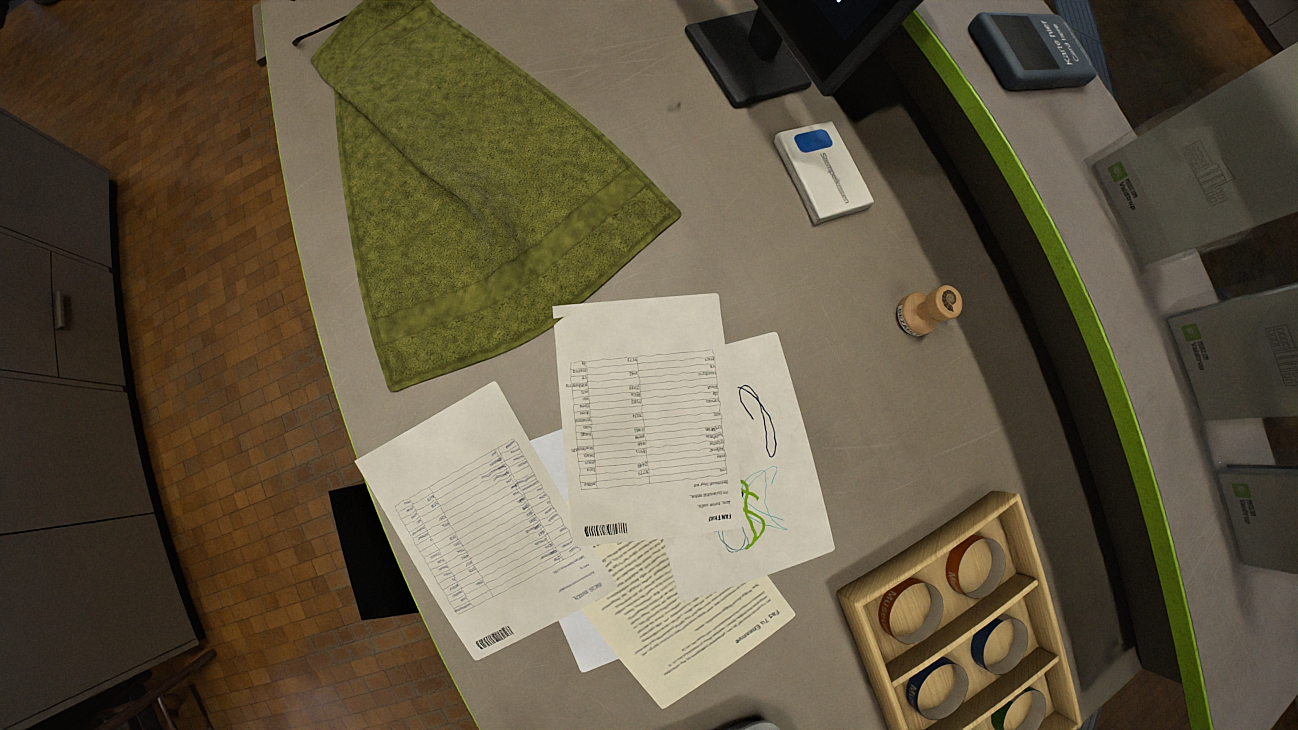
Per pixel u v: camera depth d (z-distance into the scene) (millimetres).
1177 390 290
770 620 400
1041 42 319
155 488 1279
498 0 512
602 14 510
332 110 482
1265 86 175
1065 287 321
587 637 395
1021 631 381
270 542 1273
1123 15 1808
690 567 407
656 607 400
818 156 462
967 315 455
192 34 1615
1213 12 1914
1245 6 1928
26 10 1692
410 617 1252
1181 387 290
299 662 1207
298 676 1198
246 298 1406
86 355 1127
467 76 486
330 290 445
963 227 473
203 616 1215
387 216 455
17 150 987
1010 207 434
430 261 448
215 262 1426
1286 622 251
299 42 501
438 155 451
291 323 1395
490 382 434
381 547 1114
